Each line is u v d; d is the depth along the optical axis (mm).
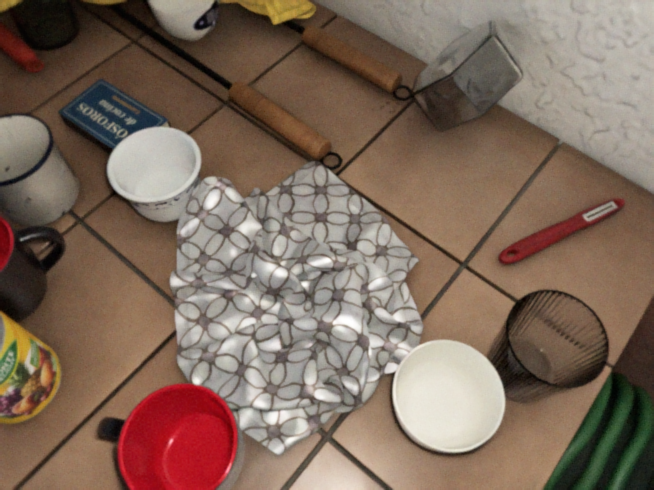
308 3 699
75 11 712
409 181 586
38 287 492
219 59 672
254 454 448
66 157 593
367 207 565
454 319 510
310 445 453
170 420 439
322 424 453
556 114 605
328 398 439
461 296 522
